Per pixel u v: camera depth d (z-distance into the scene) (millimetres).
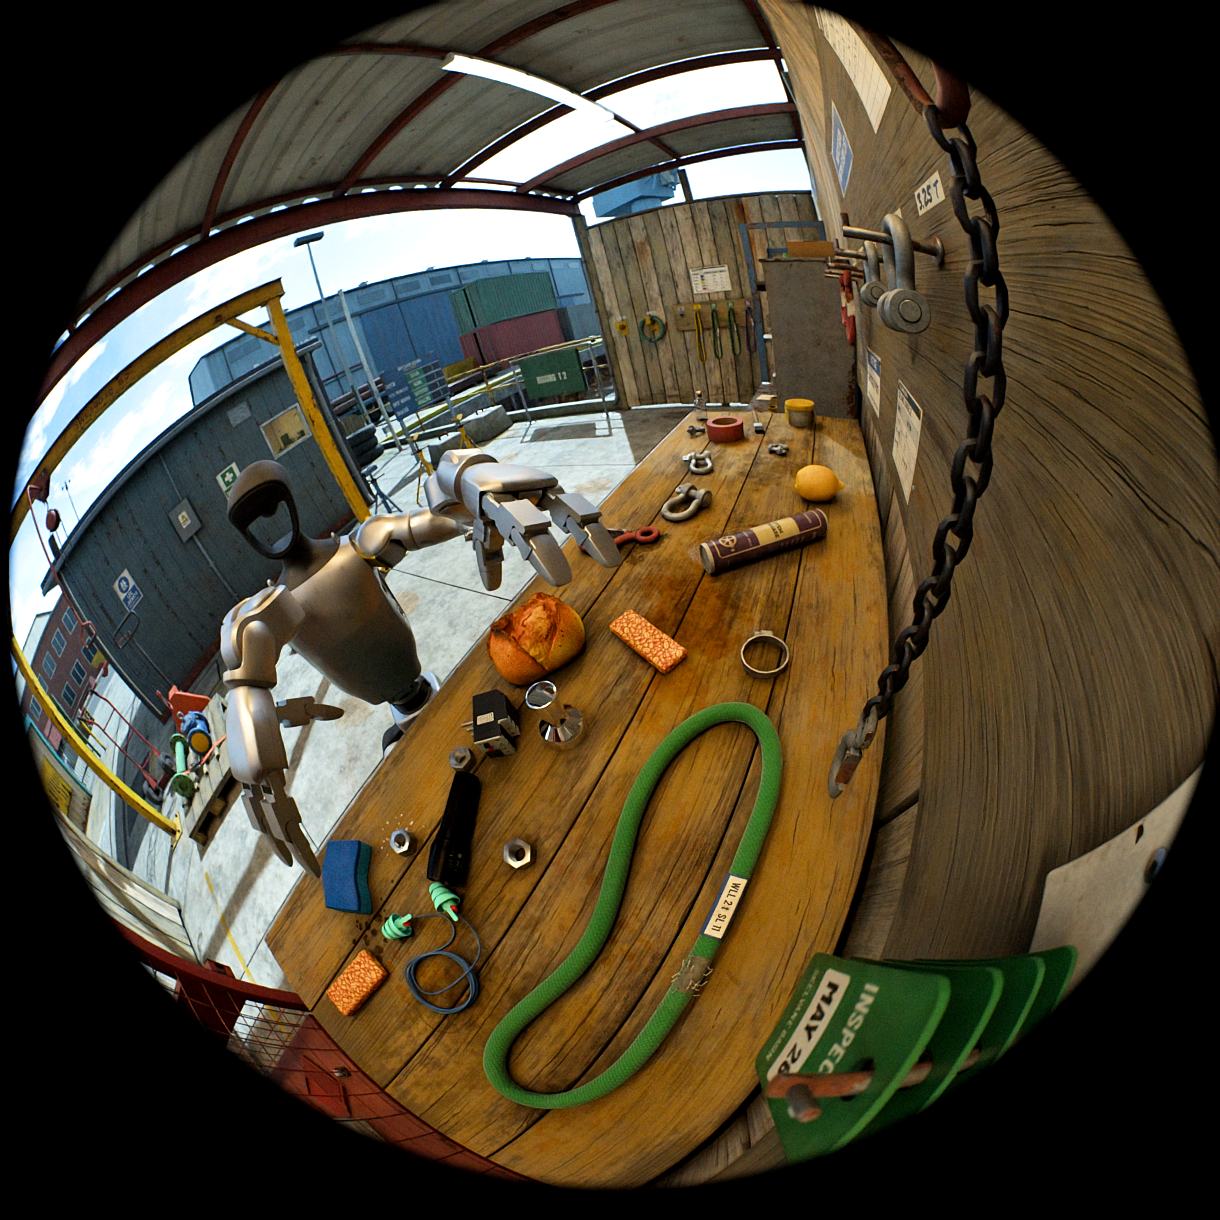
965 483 109
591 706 466
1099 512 51
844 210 500
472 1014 177
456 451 365
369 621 532
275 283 1319
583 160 1890
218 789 1165
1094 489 53
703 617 540
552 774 402
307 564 463
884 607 469
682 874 289
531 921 269
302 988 142
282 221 821
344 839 346
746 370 3714
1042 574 93
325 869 285
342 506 4125
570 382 4598
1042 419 83
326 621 479
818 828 288
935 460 258
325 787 1334
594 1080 111
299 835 182
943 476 238
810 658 444
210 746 1388
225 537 2713
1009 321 86
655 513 786
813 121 465
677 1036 153
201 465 2247
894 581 524
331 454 2238
